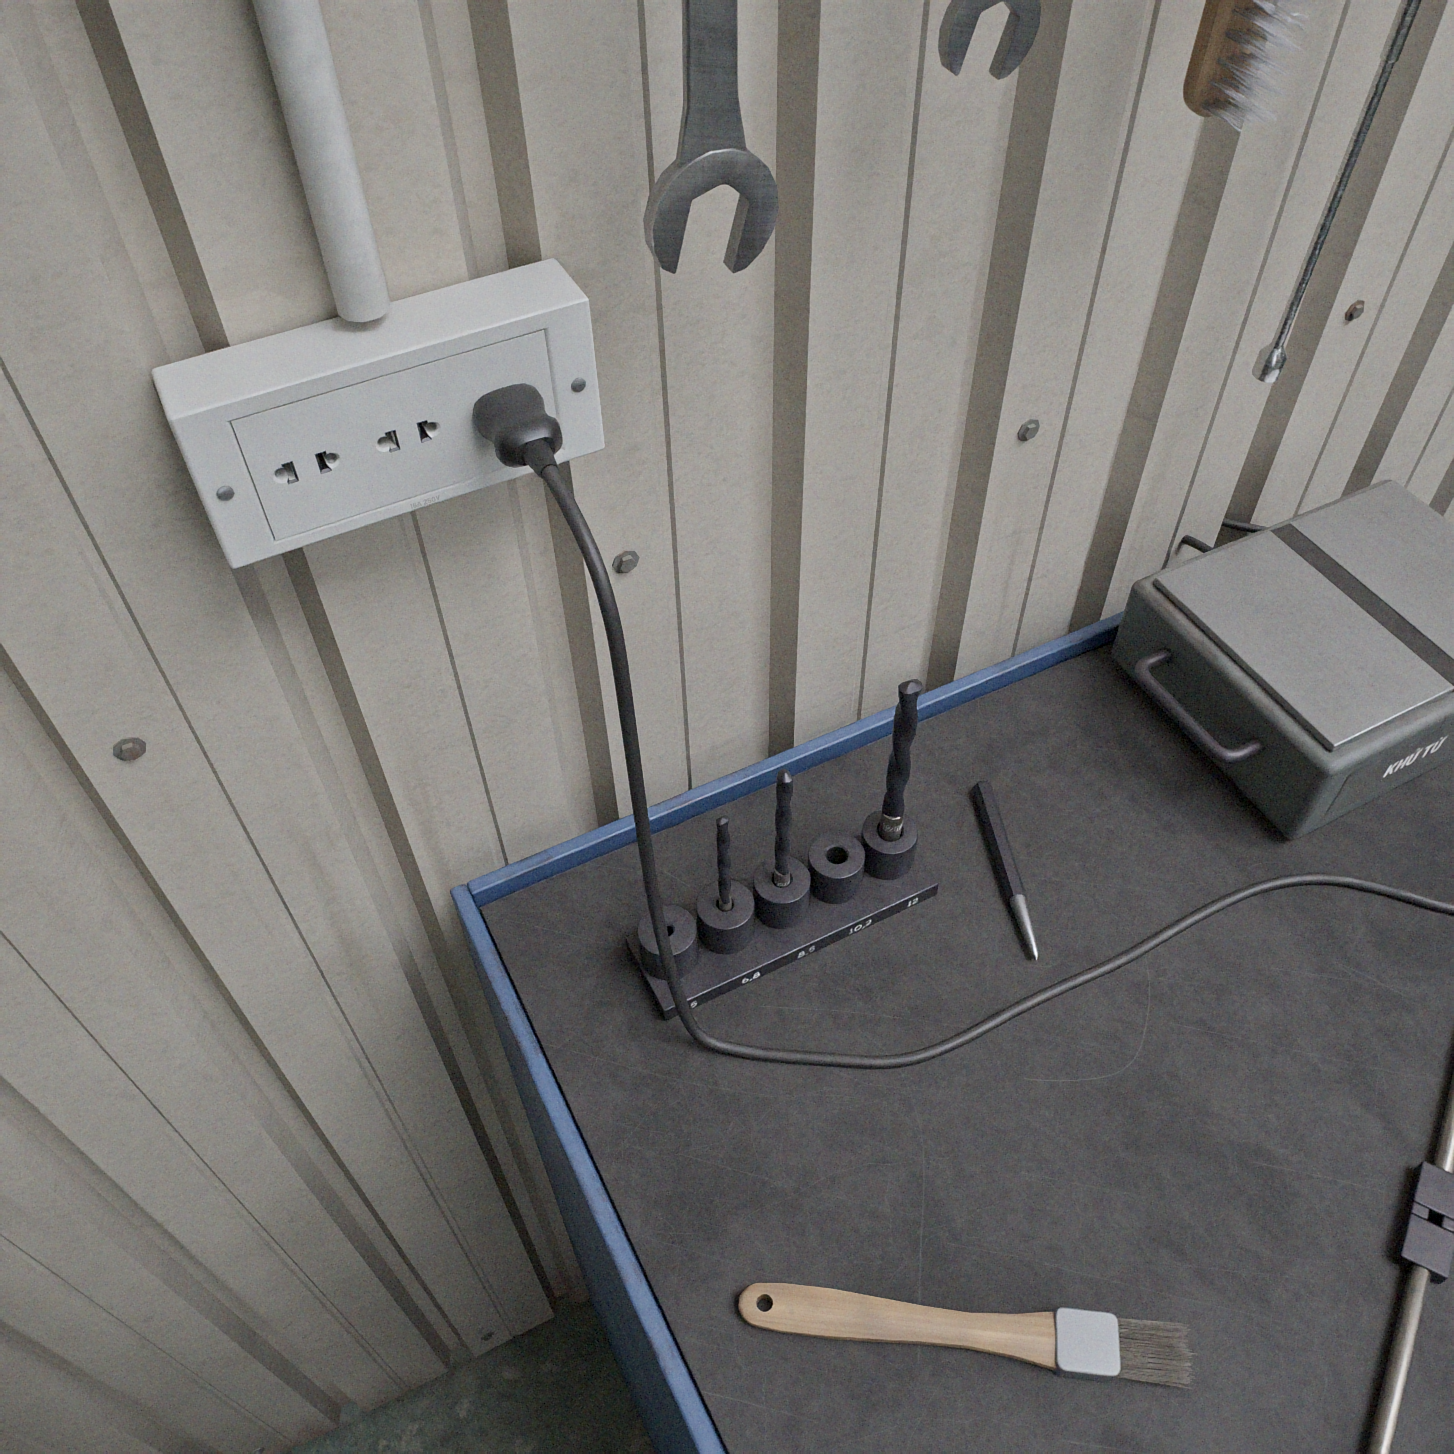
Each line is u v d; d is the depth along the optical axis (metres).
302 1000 0.768
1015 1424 0.538
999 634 0.848
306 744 0.624
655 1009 0.668
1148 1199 0.599
